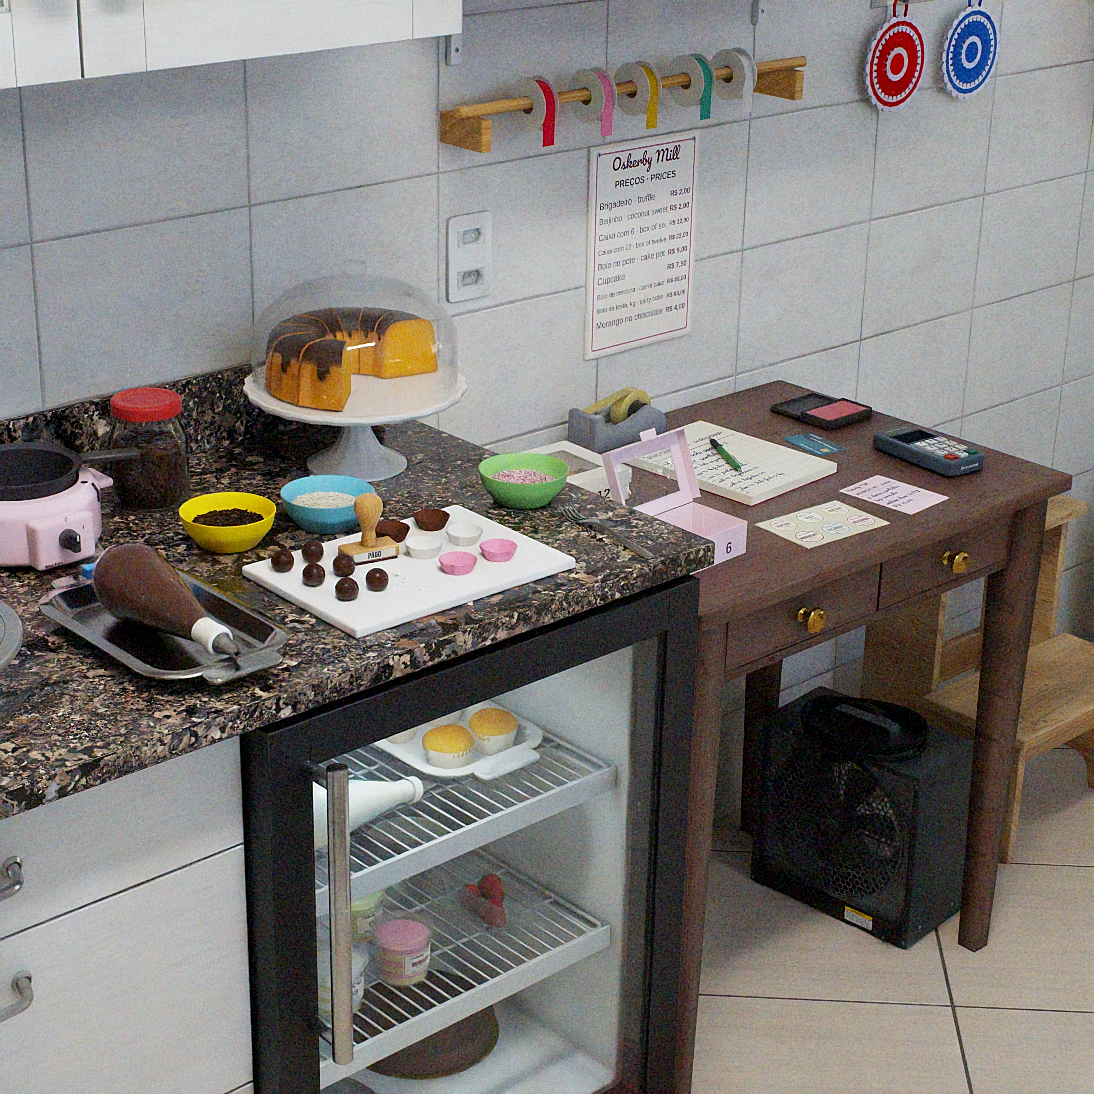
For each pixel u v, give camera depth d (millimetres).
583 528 2468
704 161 3147
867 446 3107
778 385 3363
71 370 2521
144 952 2094
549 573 2333
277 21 2200
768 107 3206
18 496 2302
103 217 2489
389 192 2765
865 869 3313
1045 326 3884
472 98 2812
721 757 3608
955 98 3506
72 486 2343
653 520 2495
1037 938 3332
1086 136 3793
